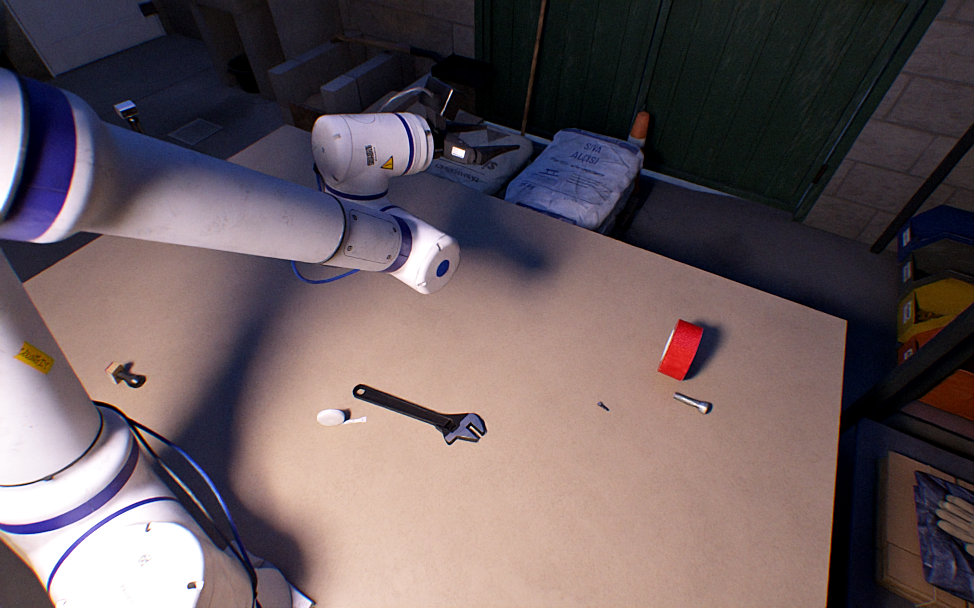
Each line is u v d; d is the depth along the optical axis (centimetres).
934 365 148.4
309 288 125.4
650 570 82.6
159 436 71.7
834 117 217.6
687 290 126.1
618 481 92.7
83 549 57.8
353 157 69.4
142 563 56.3
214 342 113.7
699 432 99.6
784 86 219.1
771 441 98.4
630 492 91.4
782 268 230.8
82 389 56.7
